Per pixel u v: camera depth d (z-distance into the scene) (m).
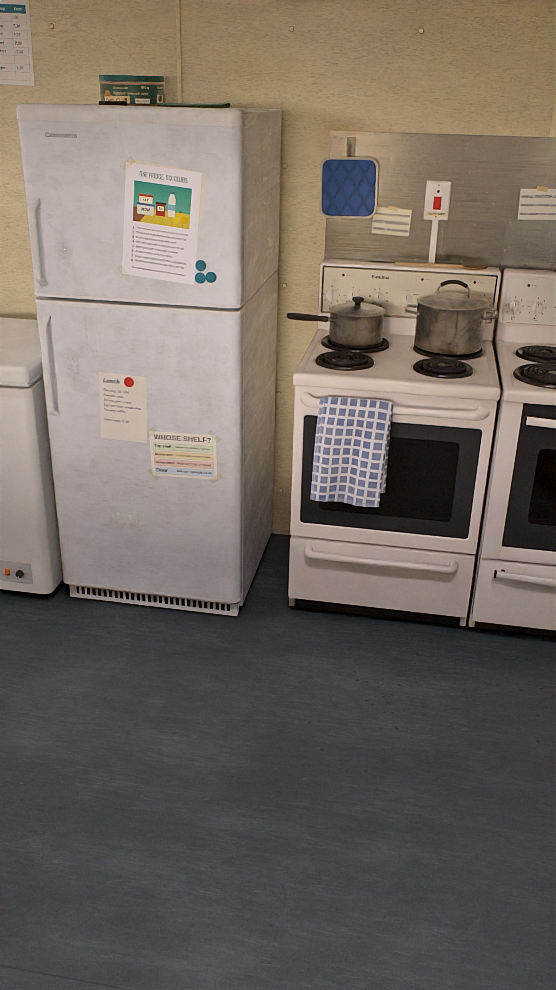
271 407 3.134
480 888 1.973
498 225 2.850
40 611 2.954
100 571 2.909
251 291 2.577
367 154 2.829
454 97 2.720
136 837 2.085
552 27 2.593
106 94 2.615
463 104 2.723
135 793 2.213
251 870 2.005
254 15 2.722
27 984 1.742
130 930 1.857
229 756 2.340
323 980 1.763
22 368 2.614
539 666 2.731
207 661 2.719
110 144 2.307
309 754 2.353
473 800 2.214
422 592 2.800
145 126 2.272
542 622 2.753
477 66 2.672
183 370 2.546
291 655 2.757
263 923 1.879
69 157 2.341
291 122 2.836
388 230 2.918
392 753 2.363
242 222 2.366
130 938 1.840
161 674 2.655
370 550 2.769
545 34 2.604
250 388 2.708
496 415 2.606
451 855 2.055
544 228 2.829
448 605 2.804
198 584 2.860
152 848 2.056
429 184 2.803
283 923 1.880
